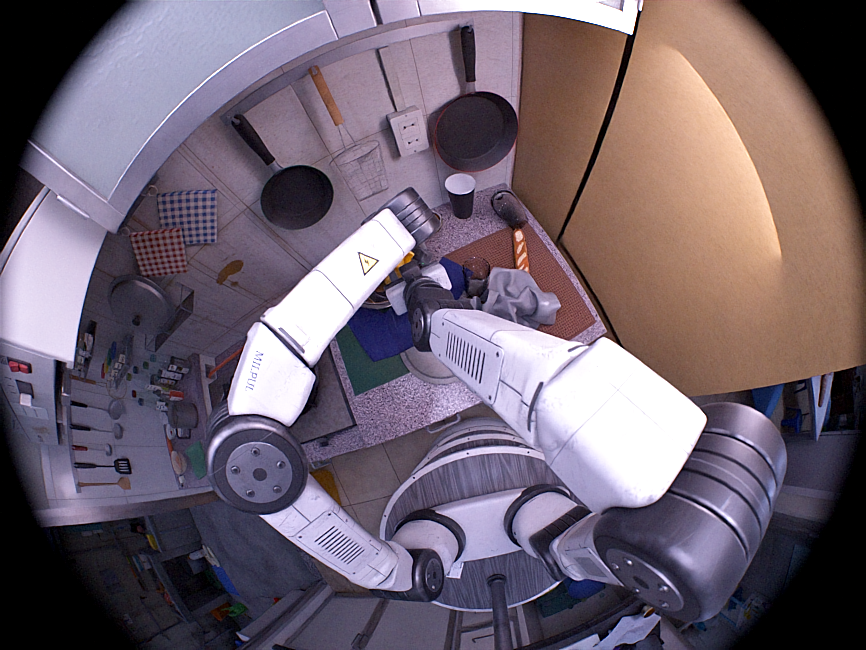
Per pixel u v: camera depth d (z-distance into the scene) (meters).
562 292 0.688
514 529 0.408
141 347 0.592
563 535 0.249
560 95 0.373
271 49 0.084
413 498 0.544
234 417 0.165
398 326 0.697
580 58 0.246
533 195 0.761
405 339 0.694
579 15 0.093
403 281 0.464
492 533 0.451
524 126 0.572
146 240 0.325
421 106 0.462
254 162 0.403
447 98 0.459
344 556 0.212
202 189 0.370
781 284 0.105
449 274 0.748
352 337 0.739
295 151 0.439
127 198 0.096
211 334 0.835
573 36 0.211
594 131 0.364
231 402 0.172
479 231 0.780
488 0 0.089
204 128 0.256
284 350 0.200
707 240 0.239
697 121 0.139
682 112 0.154
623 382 0.111
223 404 0.197
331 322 0.239
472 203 0.741
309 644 0.458
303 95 0.325
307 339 0.218
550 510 0.392
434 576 0.309
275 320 0.203
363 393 0.693
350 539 0.223
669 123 0.191
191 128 0.100
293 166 0.441
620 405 0.102
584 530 0.172
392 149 0.557
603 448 0.092
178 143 0.102
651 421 0.089
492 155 0.630
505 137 0.586
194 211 0.385
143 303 0.420
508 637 0.206
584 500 0.112
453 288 0.733
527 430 0.146
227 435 0.147
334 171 0.493
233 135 0.315
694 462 0.061
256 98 0.273
